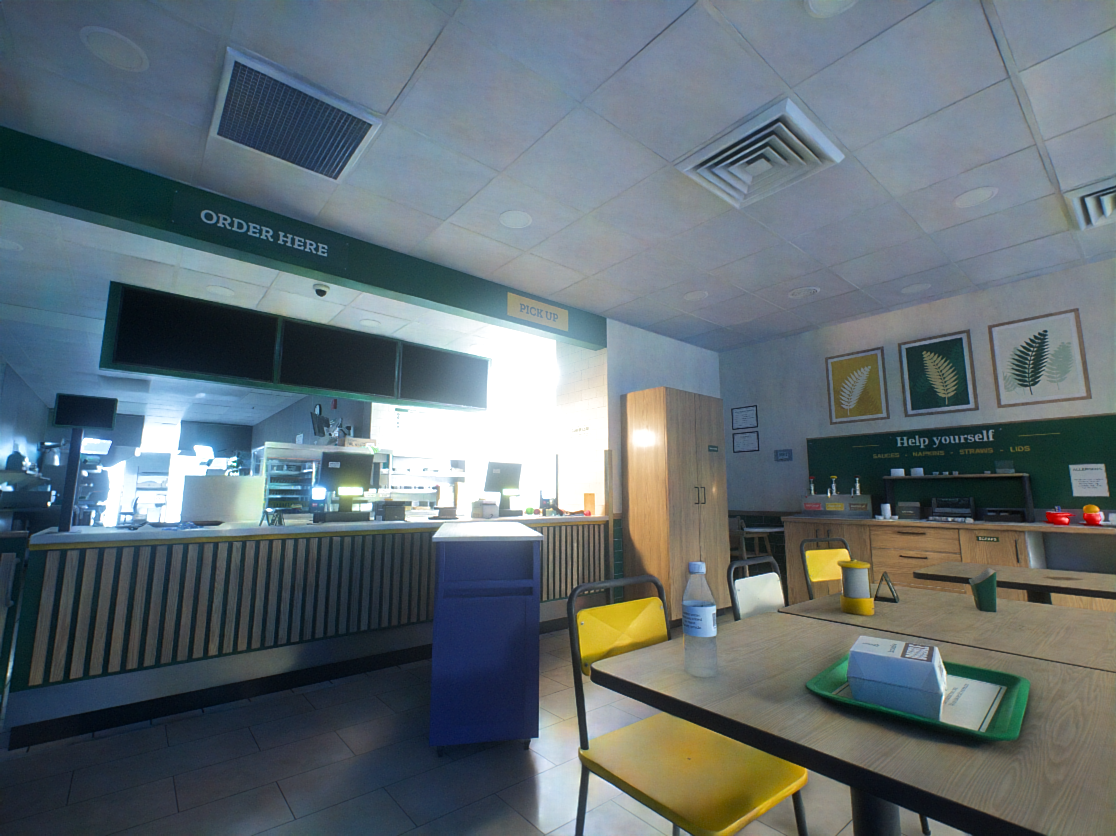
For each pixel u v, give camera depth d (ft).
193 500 13.861
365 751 7.129
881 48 6.223
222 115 7.250
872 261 11.856
